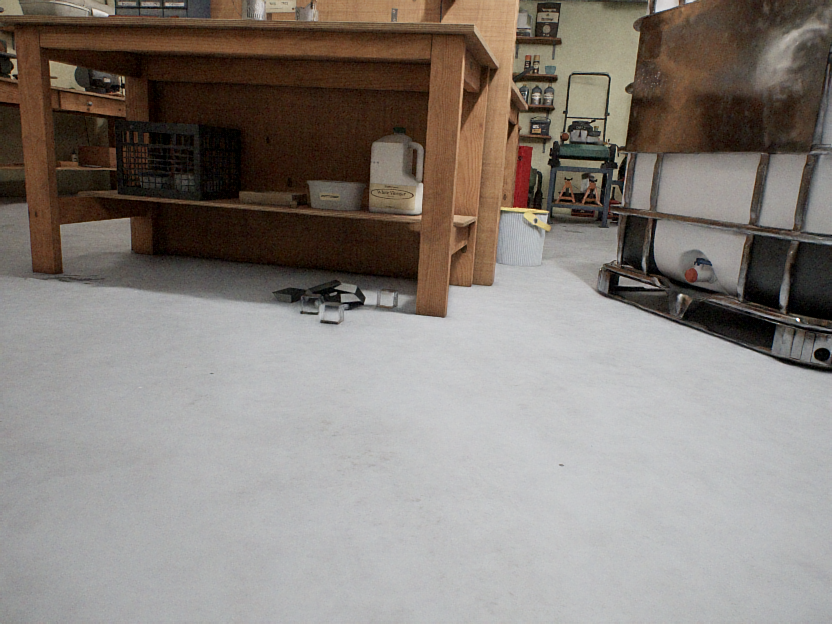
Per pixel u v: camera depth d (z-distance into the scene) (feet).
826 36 4.959
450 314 6.392
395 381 4.337
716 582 2.378
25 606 2.033
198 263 8.362
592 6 21.494
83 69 17.115
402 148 7.097
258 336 5.199
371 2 7.664
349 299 6.255
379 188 7.267
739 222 5.941
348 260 8.397
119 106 16.793
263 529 2.532
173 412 3.598
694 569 2.449
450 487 2.955
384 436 3.459
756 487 3.145
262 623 2.025
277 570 2.288
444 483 2.989
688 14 6.365
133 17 6.143
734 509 2.919
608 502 2.910
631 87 7.248
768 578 2.422
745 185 5.870
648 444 3.572
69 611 2.024
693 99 6.315
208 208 8.676
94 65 7.445
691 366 5.126
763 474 3.291
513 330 5.914
